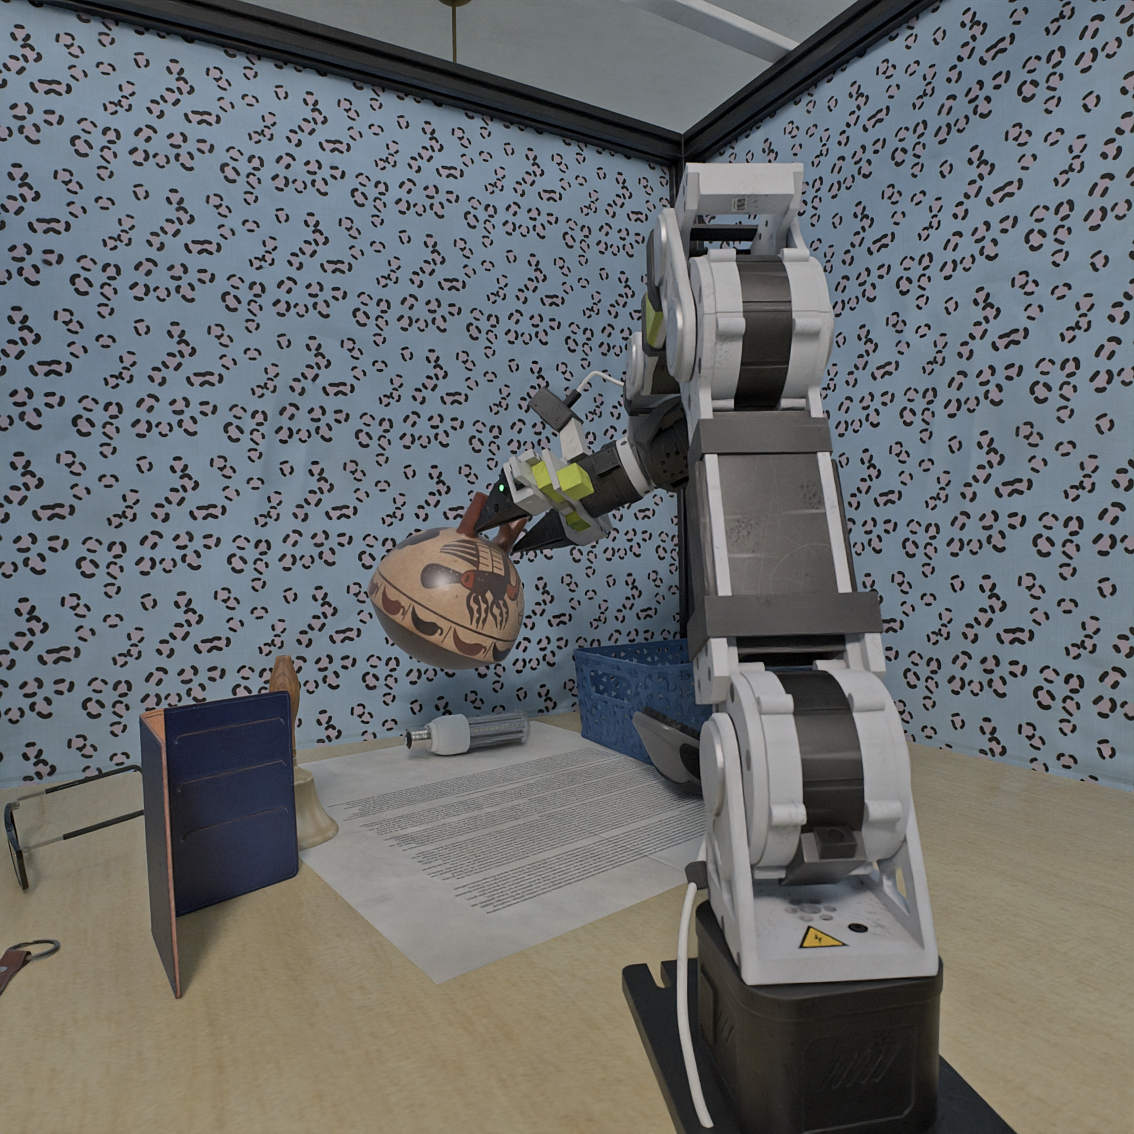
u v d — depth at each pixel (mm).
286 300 935
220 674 902
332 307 964
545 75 2153
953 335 846
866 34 909
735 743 314
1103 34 689
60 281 814
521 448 1100
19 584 799
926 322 875
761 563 356
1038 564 772
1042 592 769
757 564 356
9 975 421
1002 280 793
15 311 794
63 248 815
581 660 968
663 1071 328
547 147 1117
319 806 653
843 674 325
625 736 892
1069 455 741
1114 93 685
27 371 800
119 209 842
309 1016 390
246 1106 322
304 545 950
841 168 972
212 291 893
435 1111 319
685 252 435
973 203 817
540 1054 357
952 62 828
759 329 368
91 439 832
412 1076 342
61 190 812
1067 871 535
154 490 865
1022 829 620
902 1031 282
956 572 854
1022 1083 322
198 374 886
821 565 356
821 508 366
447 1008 396
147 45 851
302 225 944
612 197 1175
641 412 713
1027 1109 306
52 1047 360
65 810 721
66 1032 373
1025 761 789
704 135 1147
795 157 1040
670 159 1212
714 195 397
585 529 728
